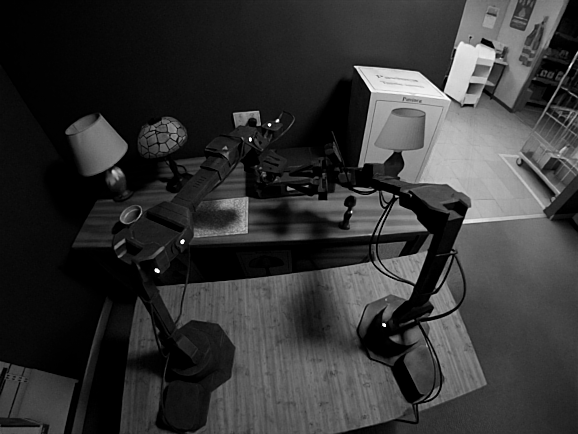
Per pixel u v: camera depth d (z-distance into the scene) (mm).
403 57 831
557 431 785
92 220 910
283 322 666
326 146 631
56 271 1000
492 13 2885
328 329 649
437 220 370
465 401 1000
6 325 672
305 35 774
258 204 936
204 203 942
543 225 1742
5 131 707
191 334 565
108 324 1328
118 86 840
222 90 924
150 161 1165
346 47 810
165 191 1004
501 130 2868
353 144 926
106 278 1414
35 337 803
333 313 679
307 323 663
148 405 504
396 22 725
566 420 806
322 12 709
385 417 488
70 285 1088
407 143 784
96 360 1163
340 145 1172
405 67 863
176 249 355
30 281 832
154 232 352
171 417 453
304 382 559
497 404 956
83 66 742
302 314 680
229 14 697
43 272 915
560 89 3526
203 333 568
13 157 760
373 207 913
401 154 822
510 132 2852
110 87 836
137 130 1018
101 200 989
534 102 3588
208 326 649
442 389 514
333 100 987
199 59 813
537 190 2049
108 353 1207
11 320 700
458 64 3011
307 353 608
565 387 920
